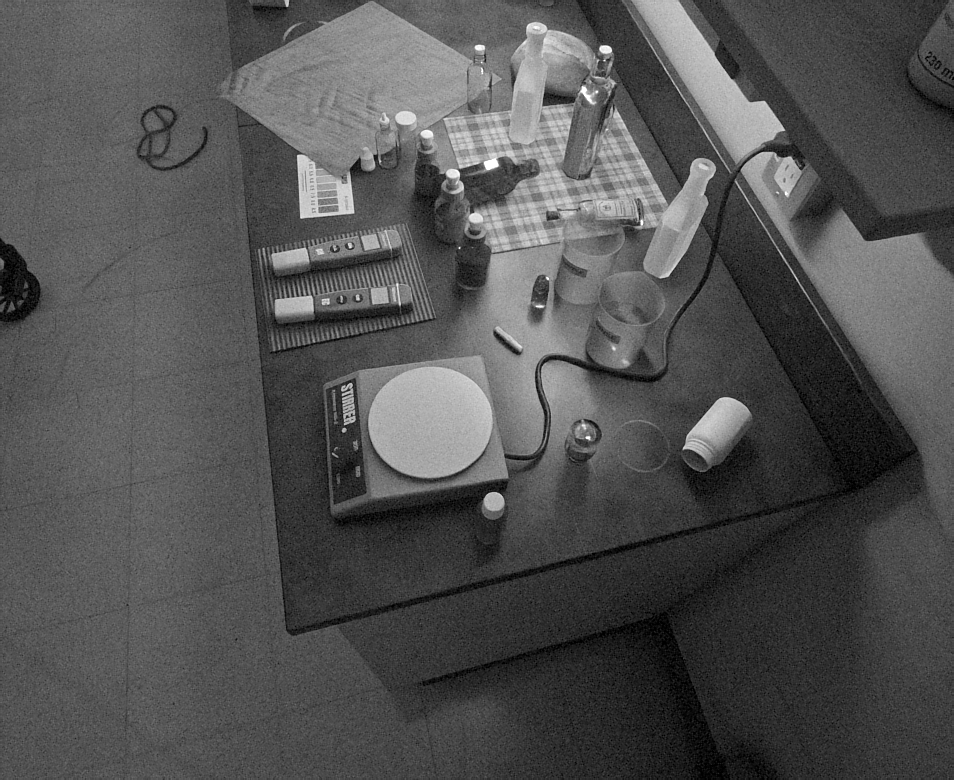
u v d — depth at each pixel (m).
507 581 0.732
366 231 0.901
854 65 0.437
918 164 0.389
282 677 1.421
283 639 1.461
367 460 0.684
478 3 1.210
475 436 0.698
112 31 2.555
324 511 0.698
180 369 1.799
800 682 0.967
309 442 0.738
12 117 2.273
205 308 1.908
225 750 1.346
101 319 1.867
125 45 2.515
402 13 1.179
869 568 0.776
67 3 2.632
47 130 2.250
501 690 1.433
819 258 0.759
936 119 0.412
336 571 0.666
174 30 2.582
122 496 1.606
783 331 0.816
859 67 0.436
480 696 1.425
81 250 1.991
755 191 0.852
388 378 0.736
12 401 1.720
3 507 1.576
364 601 0.653
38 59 2.442
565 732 1.399
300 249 0.852
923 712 0.734
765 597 1.018
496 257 0.895
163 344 1.837
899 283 0.654
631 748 1.390
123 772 1.316
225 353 1.833
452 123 1.030
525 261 0.894
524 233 0.918
